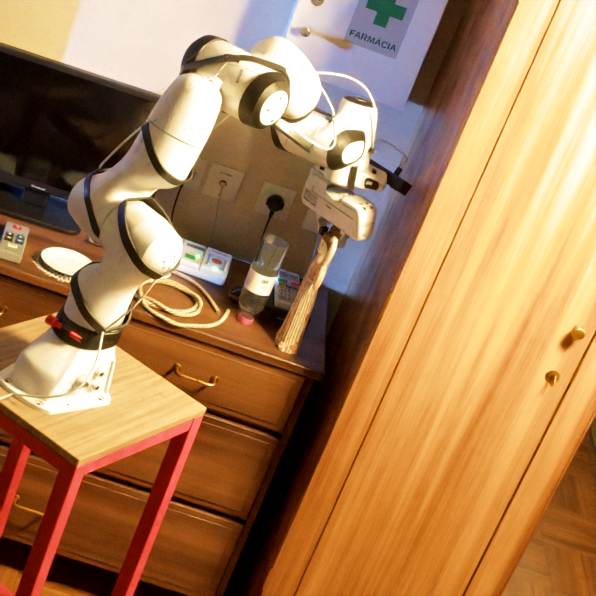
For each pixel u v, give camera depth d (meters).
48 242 3.468
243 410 3.427
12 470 3.287
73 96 3.452
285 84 2.759
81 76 3.433
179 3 3.504
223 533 3.564
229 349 3.360
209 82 2.726
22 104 3.457
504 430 3.276
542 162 3.024
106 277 2.775
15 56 3.409
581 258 3.105
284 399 3.412
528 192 3.051
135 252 2.713
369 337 3.231
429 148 3.305
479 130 3.006
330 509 3.379
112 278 2.773
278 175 3.667
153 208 2.808
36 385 2.811
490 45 3.021
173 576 3.619
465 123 3.004
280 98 2.743
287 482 3.651
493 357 3.205
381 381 3.243
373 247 3.594
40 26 3.539
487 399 3.247
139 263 2.719
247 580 3.740
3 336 2.990
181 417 2.955
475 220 3.080
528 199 3.057
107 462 2.803
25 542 3.599
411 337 3.193
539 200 3.057
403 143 3.622
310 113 2.981
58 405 2.822
